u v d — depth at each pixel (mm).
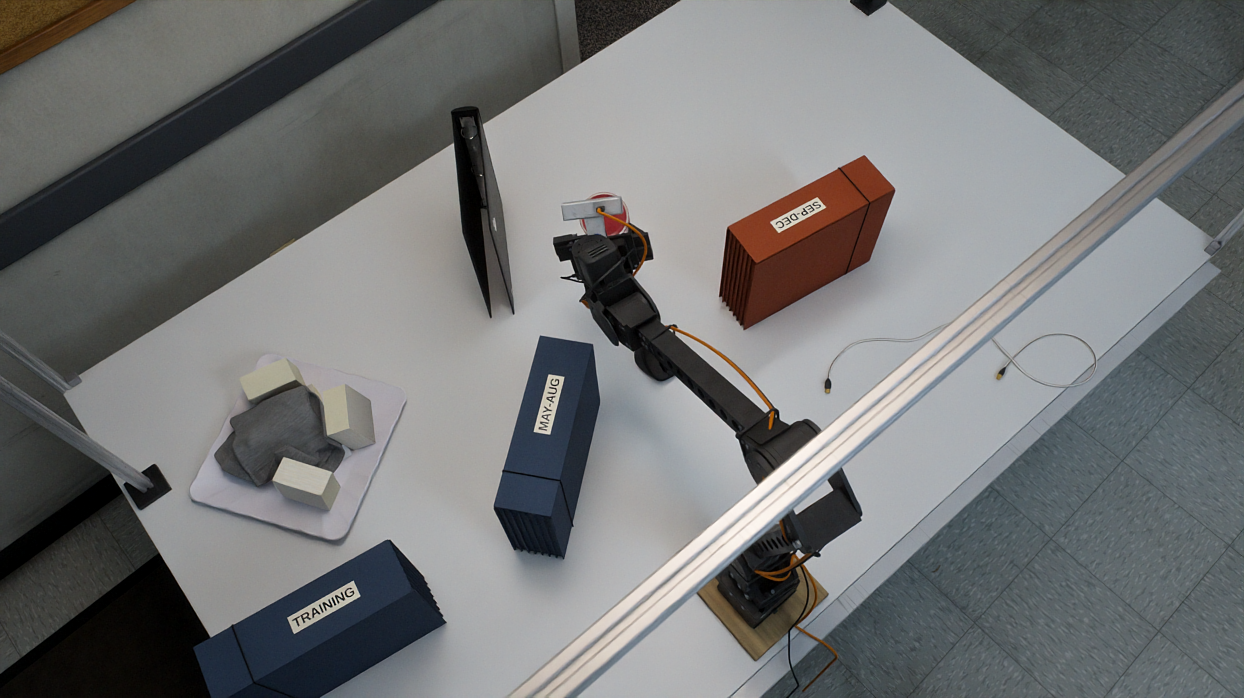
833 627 1541
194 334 1814
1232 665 2223
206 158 1946
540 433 1448
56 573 2380
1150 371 2575
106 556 2397
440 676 1515
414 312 1827
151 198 1918
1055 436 2493
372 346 1794
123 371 1780
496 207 1730
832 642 2262
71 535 2424
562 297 1836
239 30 1801
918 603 2301
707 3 2194
